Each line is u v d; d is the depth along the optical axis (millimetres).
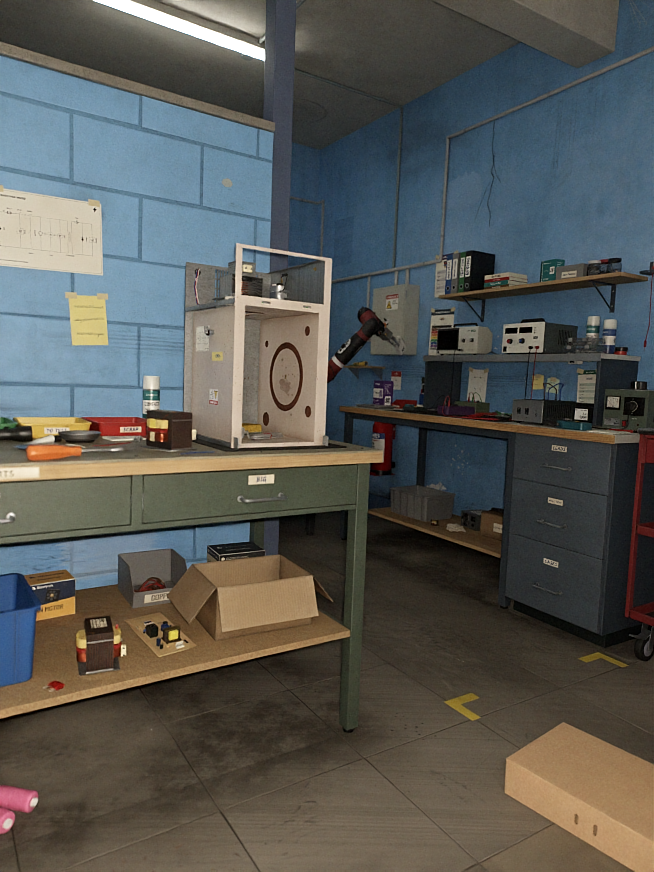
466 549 3753
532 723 1864
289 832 1382
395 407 3778
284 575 1902
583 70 3166
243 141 2130
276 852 1325
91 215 1894
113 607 1829
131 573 2002
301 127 4772
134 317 1993
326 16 3311
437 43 3529
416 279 4234
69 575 1788
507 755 1699
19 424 1645
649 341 2895
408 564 3399
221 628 1586
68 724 1761
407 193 4300
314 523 3929
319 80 4014
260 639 1647
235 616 1610
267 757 1644
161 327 2044
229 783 1536
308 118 4603
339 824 1413
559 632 2554
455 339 3590
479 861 1326
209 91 4237
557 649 2389
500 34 3420
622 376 2876
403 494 3803
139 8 3244
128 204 1951
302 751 1676
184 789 1510
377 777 1581
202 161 2063
